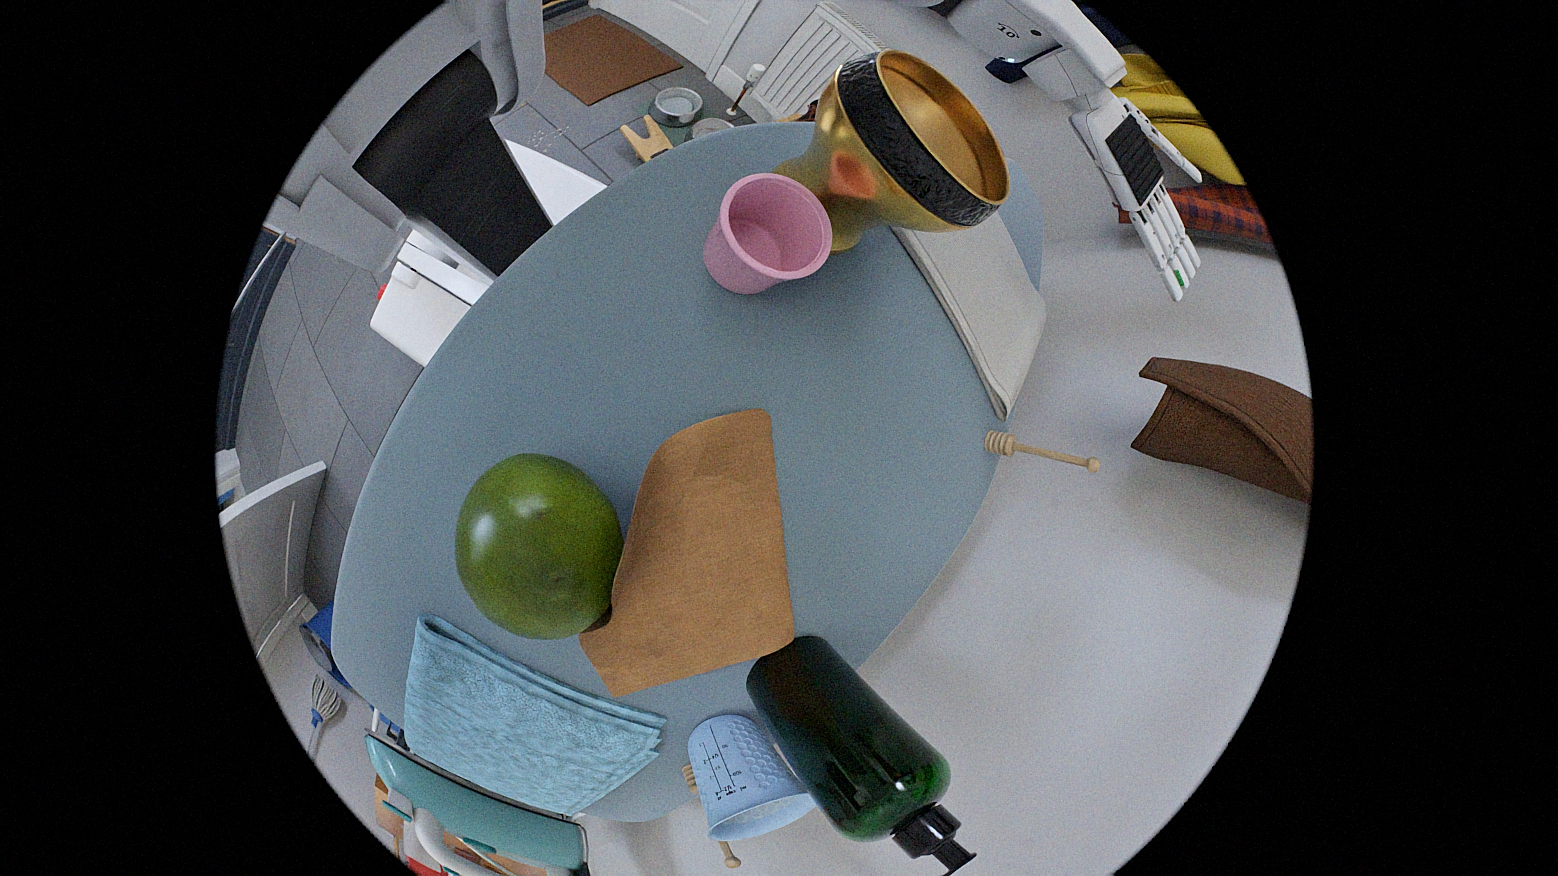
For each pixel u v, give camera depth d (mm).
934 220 95
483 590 74
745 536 186
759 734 191
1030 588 257
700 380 163
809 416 191
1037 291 287
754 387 175
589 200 125
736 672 204
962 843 106
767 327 172
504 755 127
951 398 239
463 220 184
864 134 74
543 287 125
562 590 86
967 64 329
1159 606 130
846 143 81
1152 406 232
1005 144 476
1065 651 187
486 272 273
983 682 226
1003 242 232
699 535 176
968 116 84
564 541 89
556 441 141
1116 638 152
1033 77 75
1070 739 123
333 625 71
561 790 148
